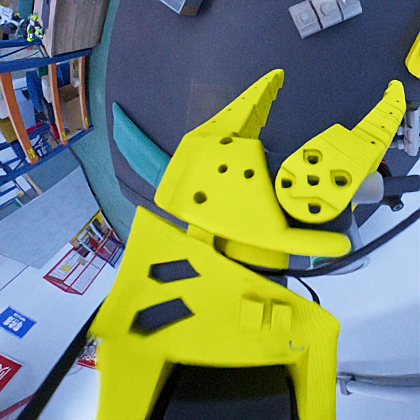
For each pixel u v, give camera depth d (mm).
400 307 118
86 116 719
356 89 301
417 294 128
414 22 296
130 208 1051
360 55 292
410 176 56
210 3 242
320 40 278
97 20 659
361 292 213
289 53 275
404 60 305
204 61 255
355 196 51
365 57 294
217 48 256
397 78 309
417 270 181
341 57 288
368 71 299
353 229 299
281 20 264
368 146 54
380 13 285
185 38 244
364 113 311
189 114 264
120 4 202
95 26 653
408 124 288
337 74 291
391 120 78
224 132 66
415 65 306
